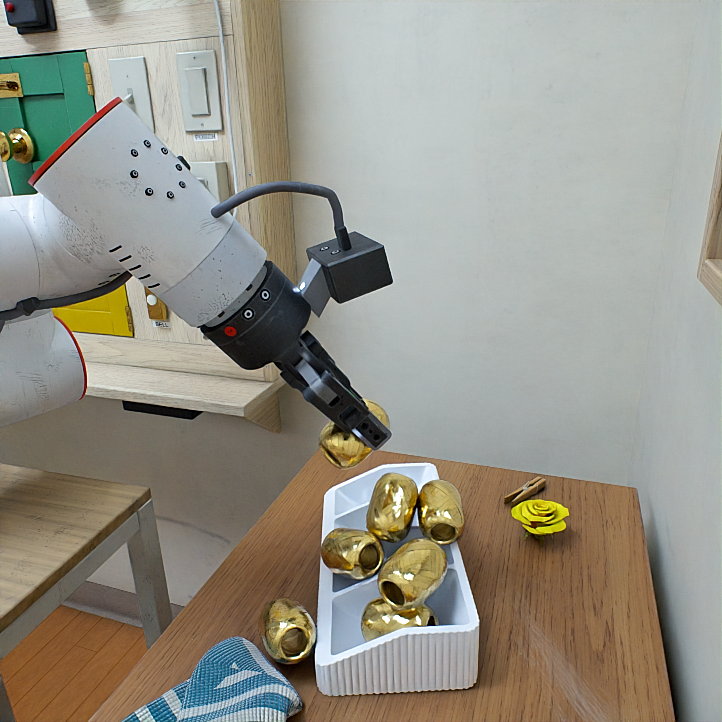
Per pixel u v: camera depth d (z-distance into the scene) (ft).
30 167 3.546
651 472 2.641
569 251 3.095
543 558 2.054
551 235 3.098
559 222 3.064
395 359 3.641
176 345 3.632
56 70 3.266
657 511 2.413
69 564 2.025
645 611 1.812
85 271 1.373
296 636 1.673
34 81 3.336
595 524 2.227
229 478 4.430
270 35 3.096
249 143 3.032
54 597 1.977
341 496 2.302
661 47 2.674
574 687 1.567
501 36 2.869
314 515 2.328
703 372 1.871
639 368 3.176
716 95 2.060
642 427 3.032
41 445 5.019
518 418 3.503
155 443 4.564
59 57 3.231
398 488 1.821
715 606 1.514
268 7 3.052
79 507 2.306
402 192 3.282
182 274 1.268
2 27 3.287
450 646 1.515
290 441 4.123
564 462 3.499
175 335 3.608
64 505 2.322
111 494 2.388
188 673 1.641
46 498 2.373
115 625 5.360
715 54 2.140
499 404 3.513
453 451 3.722
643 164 2.851
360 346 3.691
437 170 3.180
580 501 2.371
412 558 1.574
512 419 3.517
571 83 2.838
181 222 1.233
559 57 2.818
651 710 1.498
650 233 2.941
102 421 4.677
